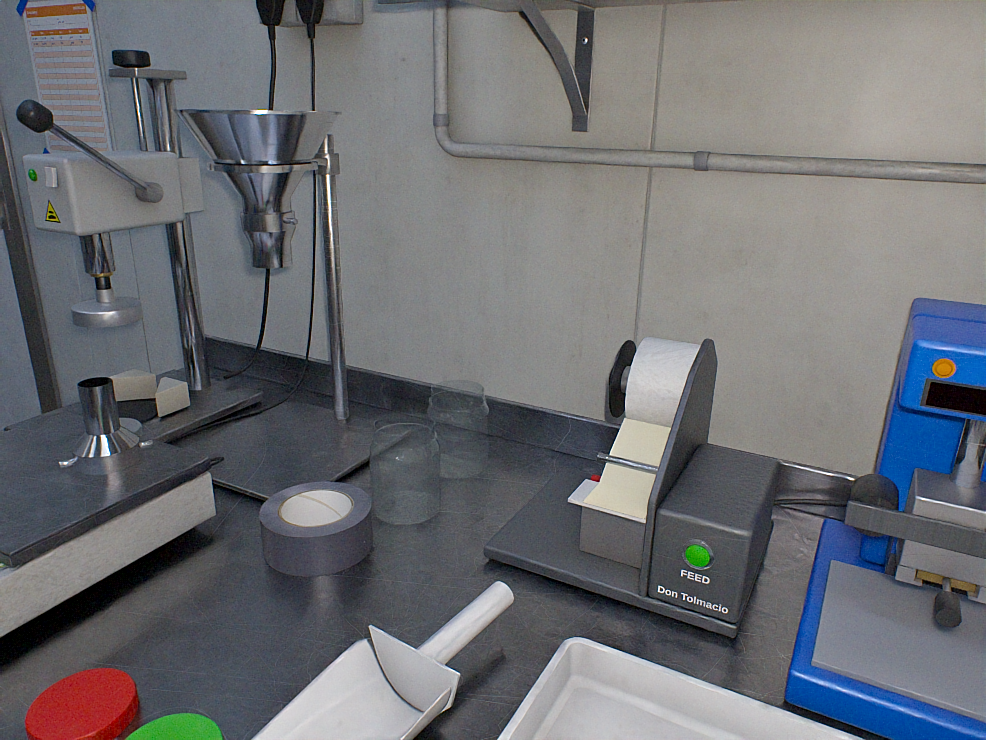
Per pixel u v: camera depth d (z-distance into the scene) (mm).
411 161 1119
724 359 976
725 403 993
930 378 581
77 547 700
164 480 773
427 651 597
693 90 896
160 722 565
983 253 803
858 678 584
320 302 1295
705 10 864
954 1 751
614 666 612
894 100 801
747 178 896
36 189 968
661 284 987
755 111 870
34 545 659
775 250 905
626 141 954
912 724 558
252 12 1181
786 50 836
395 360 1251
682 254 962
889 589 689
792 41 831
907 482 698
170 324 1513
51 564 679
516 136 1025
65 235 1597
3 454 820
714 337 974
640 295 1009
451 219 1115
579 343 1073
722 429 1006
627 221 984
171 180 1061
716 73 878
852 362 900
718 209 923
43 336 1738
